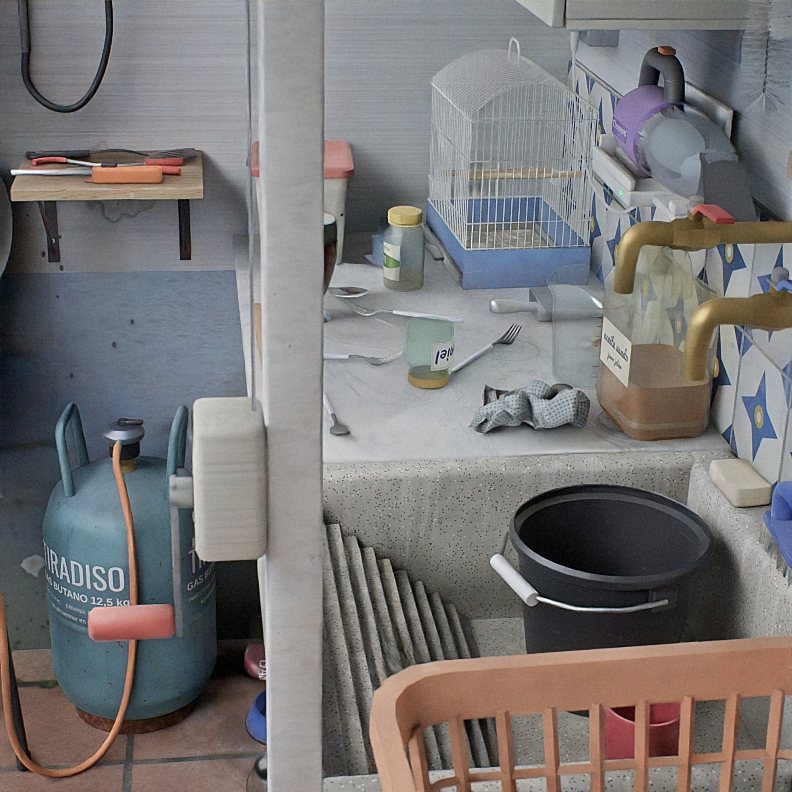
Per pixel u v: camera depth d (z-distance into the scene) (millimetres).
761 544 1626
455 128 2387
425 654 1652
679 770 1045
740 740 1646
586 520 1775
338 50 2546
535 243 2594
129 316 2685
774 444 1702
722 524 1714
